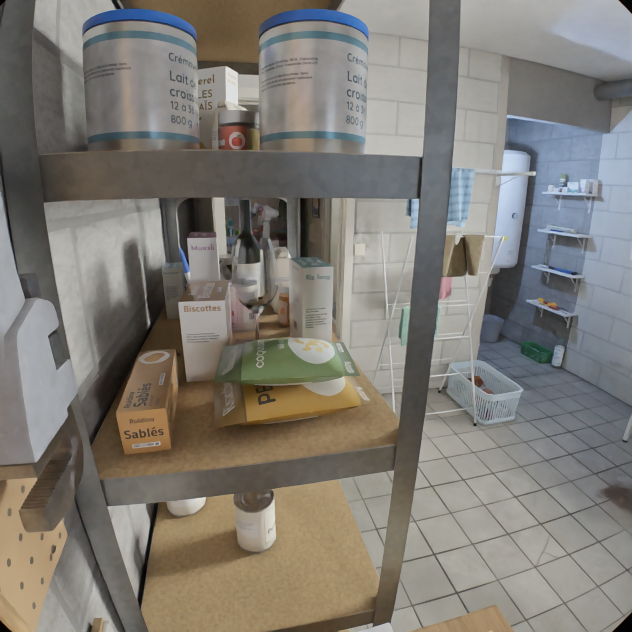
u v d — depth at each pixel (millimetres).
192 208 2155
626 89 2298
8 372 182
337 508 788
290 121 389
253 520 651
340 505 797
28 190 297
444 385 3055
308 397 496
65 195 309
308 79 372
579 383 3085
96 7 512
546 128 3345
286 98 383
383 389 2934
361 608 574
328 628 563
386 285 2671
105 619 431
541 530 1662
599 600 1259
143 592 586
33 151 289
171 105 378
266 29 378
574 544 1561
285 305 864
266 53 386
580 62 2270
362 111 411
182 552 671
